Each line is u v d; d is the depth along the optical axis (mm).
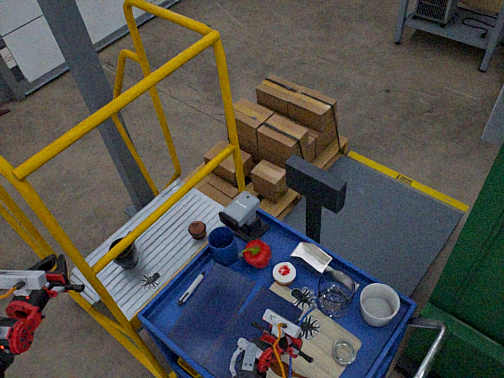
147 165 2912
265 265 1332
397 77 3272
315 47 3596
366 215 2440
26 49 3346
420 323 1166
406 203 2469
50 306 2322
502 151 994
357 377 1141
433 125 2930
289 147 2347
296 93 2593
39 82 3539
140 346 1489
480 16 3346
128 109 3292
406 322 1199
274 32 3783
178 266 1576
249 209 1307
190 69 3545
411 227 2368
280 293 1302
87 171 2922
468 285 1385
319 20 3844
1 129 3265
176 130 3103
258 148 2546
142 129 3139
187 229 1678
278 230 1445
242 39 3755
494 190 1077
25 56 3364
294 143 2351
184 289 1339
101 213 2688
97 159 2985
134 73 3573
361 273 1292
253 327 1240
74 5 1696
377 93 3177
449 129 2895
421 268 2212
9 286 797
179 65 1037
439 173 2671
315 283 1316
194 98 3310
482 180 2611
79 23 1745
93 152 3031
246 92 3305
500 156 1006
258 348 965
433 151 2786
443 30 3271
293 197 2492
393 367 1992
